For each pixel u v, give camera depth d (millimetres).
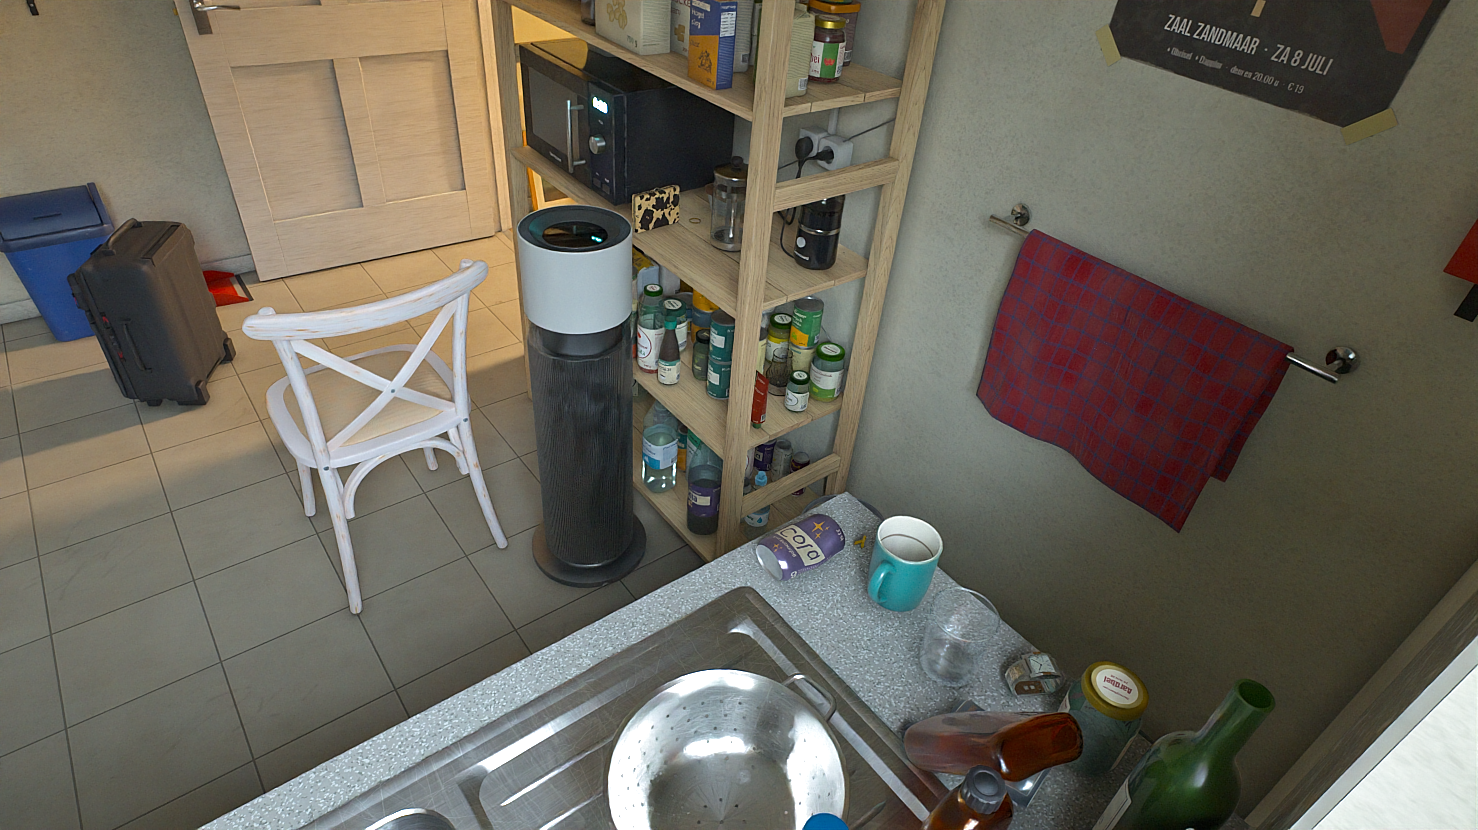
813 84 1598
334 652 1982
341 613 2073
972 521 1941
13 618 1990
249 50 2875
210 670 1919
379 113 3238
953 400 1864
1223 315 1335
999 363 1630
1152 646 1652
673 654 968
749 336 1683
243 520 2296
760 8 1478
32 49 2637
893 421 2047
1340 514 1291
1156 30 1275
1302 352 1260
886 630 1021
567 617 2115
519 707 897
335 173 3263
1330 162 1153
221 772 1731
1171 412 1362
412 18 3113
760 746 850
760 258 1583
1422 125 1061
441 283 1677
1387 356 1174
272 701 1868
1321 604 1360
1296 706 1452
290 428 1938
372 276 3418
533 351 1839
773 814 808
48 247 2708
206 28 2769
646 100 1903
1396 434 1196
